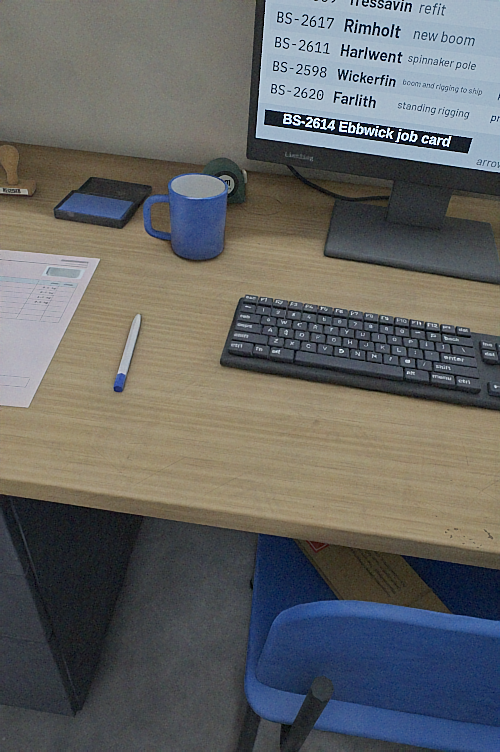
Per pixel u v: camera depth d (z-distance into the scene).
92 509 0.941
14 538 0.663
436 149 0.821
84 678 1.034
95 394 0.630
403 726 0.676
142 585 1.260
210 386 0.651
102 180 1.007
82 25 0.973
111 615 1.172
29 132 1.103
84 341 0.694
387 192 1.062
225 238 0.898
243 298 0.761
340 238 0.898
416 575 0.805
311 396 0.651
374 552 0.827
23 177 1.006
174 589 1.259
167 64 0.995
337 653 0.465
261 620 0.757
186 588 1.262
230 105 1.025
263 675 0.543
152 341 0.703
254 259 0.858
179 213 0.800
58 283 0.778
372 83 0.783
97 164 1.066
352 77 0.783
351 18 0.740
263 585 0.793
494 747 0.666
